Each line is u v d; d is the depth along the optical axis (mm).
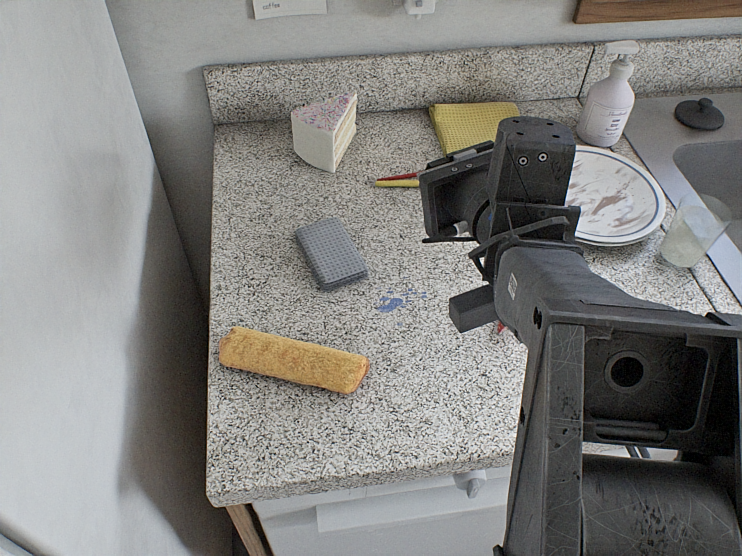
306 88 949
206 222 1164
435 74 964
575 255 401
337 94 966
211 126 999
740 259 795
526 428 241
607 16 932
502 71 977
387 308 739
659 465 232
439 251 802
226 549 1240
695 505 214
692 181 1022
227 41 889
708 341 233
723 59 1021
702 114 990
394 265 785
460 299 574
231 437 628
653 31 981
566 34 963
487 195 536
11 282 443
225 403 653
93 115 676
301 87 946
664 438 243
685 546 206
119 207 742
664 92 1059
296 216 842
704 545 206
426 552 1026
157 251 920
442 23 917
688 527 209
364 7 880
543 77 998
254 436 629
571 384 221
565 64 984
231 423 638
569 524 210
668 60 1007
